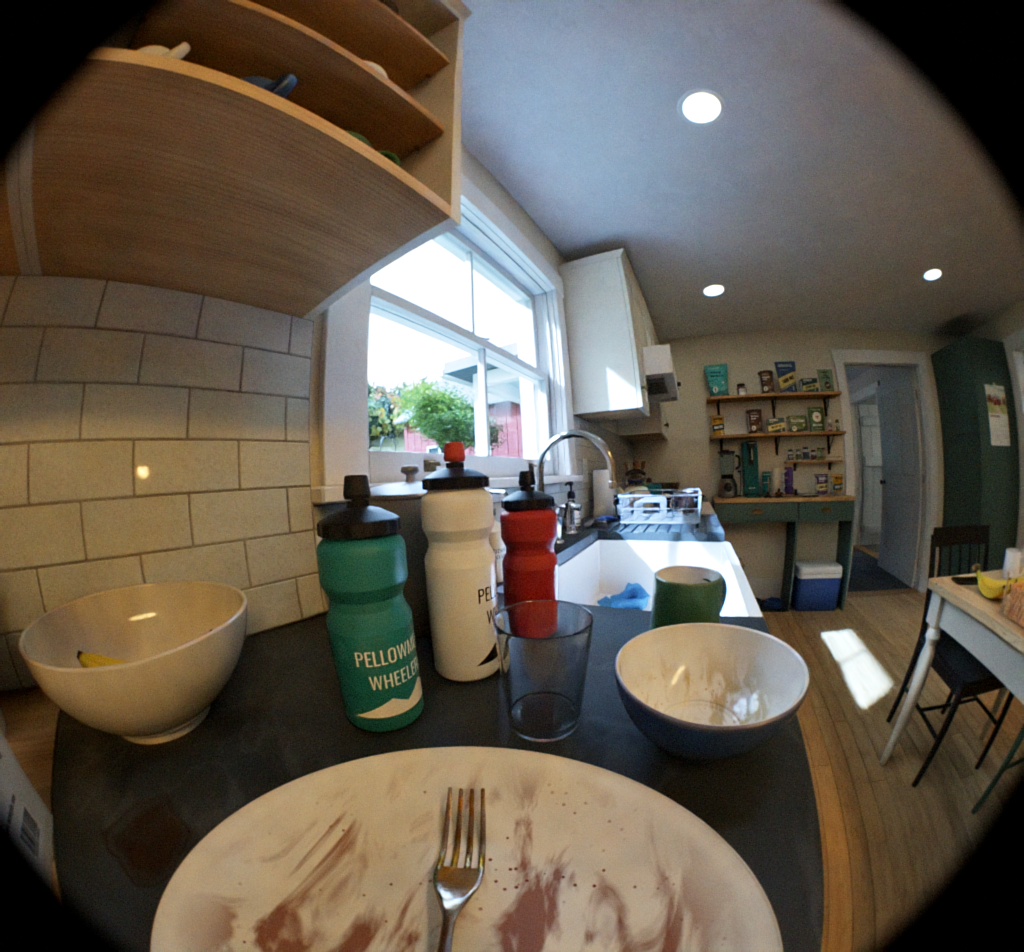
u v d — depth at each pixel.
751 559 2.419
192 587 0.299
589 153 0.855
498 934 0.068
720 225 1.135
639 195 1.054
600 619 0.459
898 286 0.962
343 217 0.265
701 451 2.624
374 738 0.228
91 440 0.213
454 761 0.179
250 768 0.164
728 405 2.463
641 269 1.651
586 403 1.488
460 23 0.268
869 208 0.586
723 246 1.291
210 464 0.356
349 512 0.242
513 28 0.351
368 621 0.234
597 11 0.263
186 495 0.327
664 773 0.172
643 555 1.142
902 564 1.770
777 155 0.603
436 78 0.298
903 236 0.588
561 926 0.070
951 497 1.179
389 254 0.346
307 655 0.360
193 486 0.336
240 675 0.290
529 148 0.850
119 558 0.244
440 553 0.320
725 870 0.071
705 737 0.139
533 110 0.671
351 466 0.549
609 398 1.429
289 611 0.448
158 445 0.292
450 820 0.140
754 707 0.191
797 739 0.156
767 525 2.338
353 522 0.231
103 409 0.223
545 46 0.412
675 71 0.416
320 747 0.207
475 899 0.089
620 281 1.344
